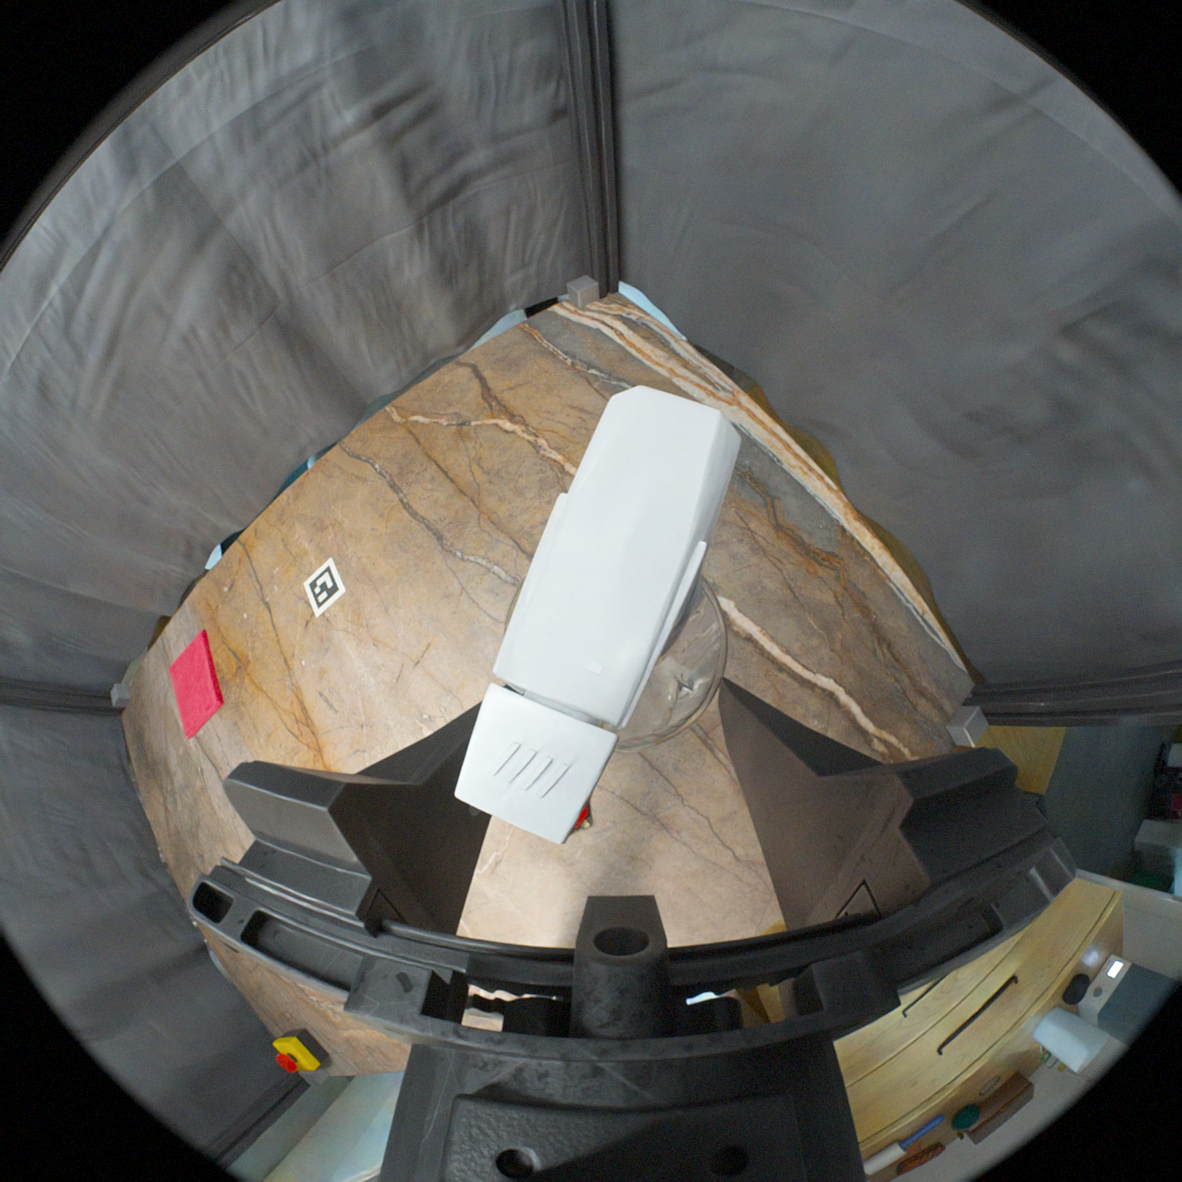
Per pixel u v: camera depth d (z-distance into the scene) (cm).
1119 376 10.2
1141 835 73.1
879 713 39.8
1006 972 37.3
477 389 53.2
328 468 51.8
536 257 48.8
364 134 19.1
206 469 38.0
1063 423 17.0
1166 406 7.5
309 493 51.0
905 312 25.2
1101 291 7.7
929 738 38.4
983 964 45.3
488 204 37.2
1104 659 19.7
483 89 21.1
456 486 49.3
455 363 54.9
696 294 44.9
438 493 49.2
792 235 28.8
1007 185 9.0
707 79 17.4
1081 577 20.3
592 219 41.9
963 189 12.0
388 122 19.5
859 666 41.3
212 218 16.5
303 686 44.0
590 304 56.6
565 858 38.1
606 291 55.7
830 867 5.7
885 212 18.5
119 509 30.0
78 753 29.2
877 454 37.9
